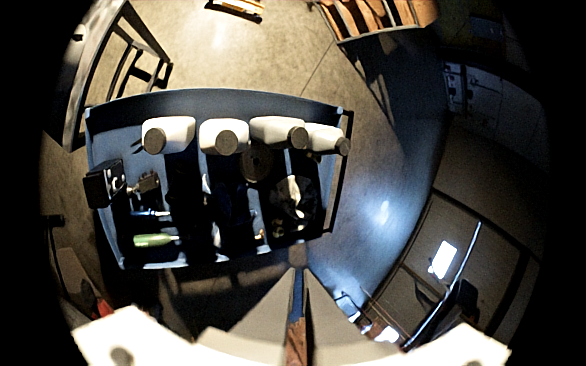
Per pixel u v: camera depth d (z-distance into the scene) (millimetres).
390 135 2277
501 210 2264
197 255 508
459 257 3343
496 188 2594
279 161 558
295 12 1046
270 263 1889
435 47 2397
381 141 2194
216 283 1594
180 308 1431
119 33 245
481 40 1019
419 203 4401
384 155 2344
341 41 1266
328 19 1199
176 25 654
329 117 596
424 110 2782
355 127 1841
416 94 2411
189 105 358
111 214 287
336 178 1951
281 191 595
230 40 930
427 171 3970
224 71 1011
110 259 806
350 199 2229
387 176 2592
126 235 322
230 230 542
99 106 174
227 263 1586
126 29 386
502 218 2168
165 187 388
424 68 2369
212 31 830
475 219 3192
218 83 1025
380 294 5096
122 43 424
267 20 984
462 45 1720
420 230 4932
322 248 2291
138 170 324
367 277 3913
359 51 1502
